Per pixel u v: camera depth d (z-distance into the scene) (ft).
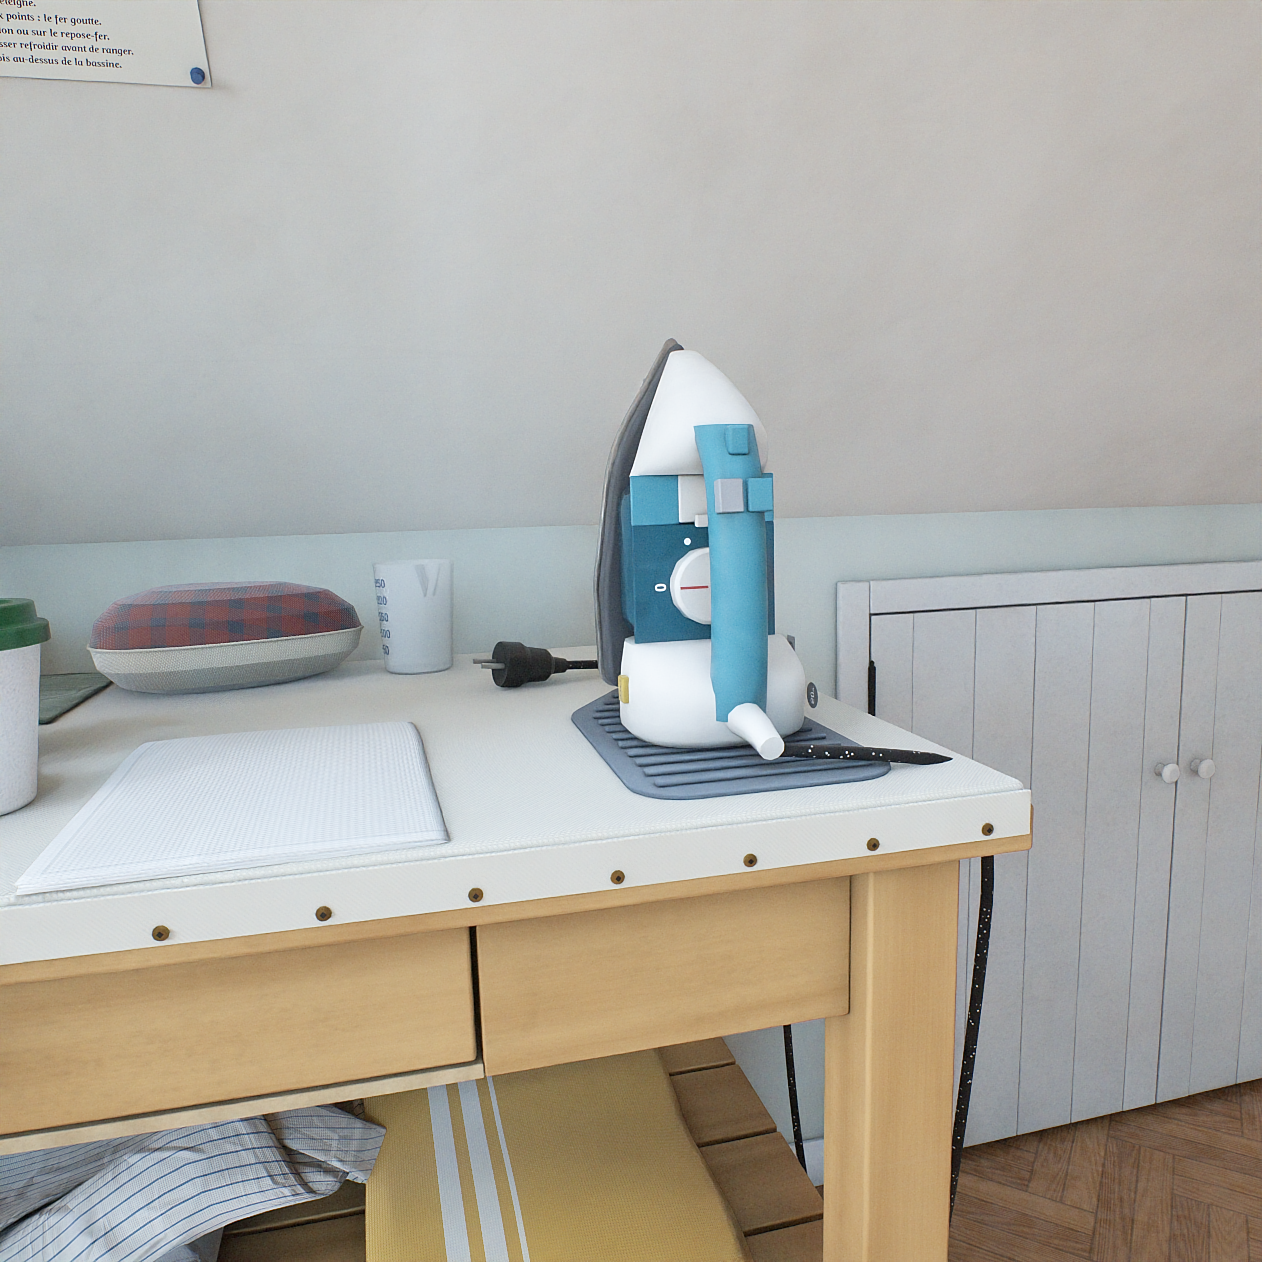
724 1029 1.662
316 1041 1.485
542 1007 1.572
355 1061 1.504
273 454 3.073
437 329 2.829
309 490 3.224
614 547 2.014
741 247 2.812
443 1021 1.532
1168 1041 4.655
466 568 3.539
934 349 3.275
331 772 1.730
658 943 1.609
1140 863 4.465
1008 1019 4.390
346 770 1.742
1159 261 3.158
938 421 3.561
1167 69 2.619
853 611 3.914
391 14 2.150
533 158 2.480
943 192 2.796
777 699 1.788
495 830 1.439
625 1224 2.034
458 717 2.197
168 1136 2.068
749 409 1.810
